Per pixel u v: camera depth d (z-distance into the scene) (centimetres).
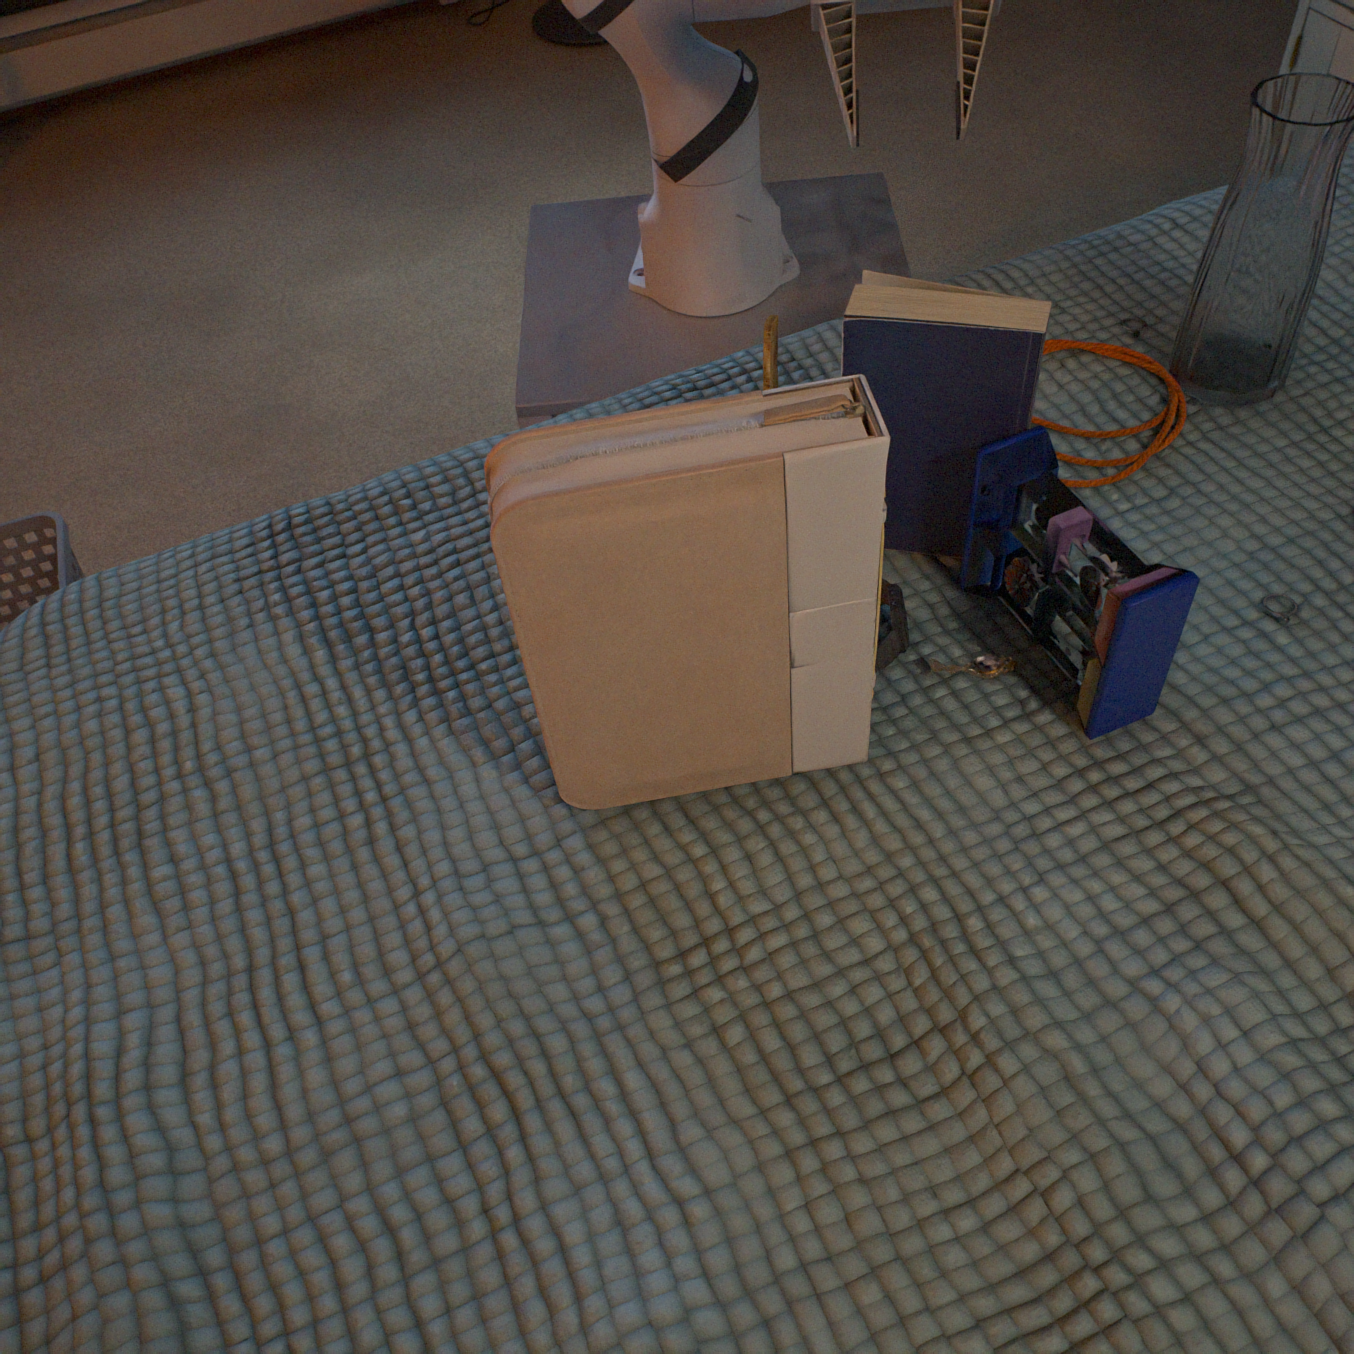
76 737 79.4
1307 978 62.6
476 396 204.8
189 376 215.2
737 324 133.1
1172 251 102.7
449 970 66.2
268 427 204.4
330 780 75.8
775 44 274.4
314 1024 65.8
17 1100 64.2
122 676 82.7
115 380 216.4
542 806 73.1
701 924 67.6
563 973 66.4
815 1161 59.1
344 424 203.1
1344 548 80.1
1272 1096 58.0
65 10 268.7
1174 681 74.9
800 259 139.7
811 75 264.0
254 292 230.1
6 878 73.2
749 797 72.4
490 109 266.9
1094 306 98.7
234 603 86.1
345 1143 61.7
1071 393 92.2
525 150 254.5
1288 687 73.9
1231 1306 53.6
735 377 97.1
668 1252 56.9
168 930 70.1
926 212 227.4
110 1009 66.9
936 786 71.6
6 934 70.7
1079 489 86.1
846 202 146.3
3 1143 62.9
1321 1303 52.9
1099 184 228.2
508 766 75.3
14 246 248.1
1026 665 76.5
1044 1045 61.0
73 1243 58.8
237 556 89.2
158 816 75.2
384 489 92.3
